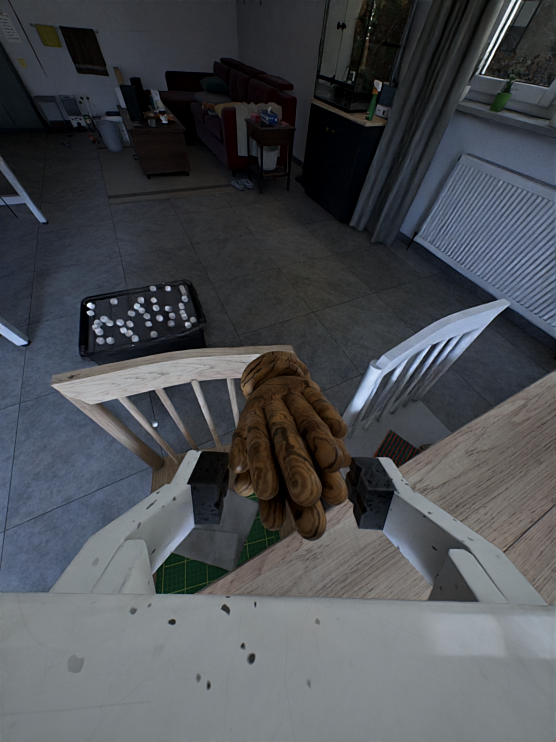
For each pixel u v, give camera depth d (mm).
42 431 1123
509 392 1433
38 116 3342
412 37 1782
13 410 1170
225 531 584
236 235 2244
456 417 1313
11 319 1489
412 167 1840
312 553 344
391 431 762
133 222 2246
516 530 379
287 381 139
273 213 2550
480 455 444
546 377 561
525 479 425
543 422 492
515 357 1598
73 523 936
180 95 3534
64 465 1048
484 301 1916
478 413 1337
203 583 531
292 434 78
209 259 1996
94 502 979
